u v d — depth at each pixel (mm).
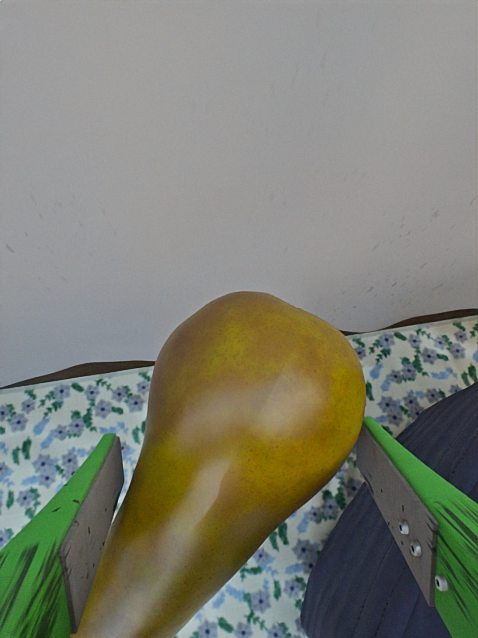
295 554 400
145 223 242
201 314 123
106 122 176
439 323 486
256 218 261
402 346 475
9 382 443
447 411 341
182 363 115
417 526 96
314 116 192
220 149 207
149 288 309
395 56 169
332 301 408
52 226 236
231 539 114
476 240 333
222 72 170
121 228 240
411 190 264
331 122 195
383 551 261
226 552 115
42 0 131
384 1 149
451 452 264
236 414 105
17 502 409
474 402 306
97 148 186
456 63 184
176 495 111
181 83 171
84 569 97
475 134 224
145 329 377
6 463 421
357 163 223
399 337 479
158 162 205
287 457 107
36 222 232
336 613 271
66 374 773
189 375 112
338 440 113
